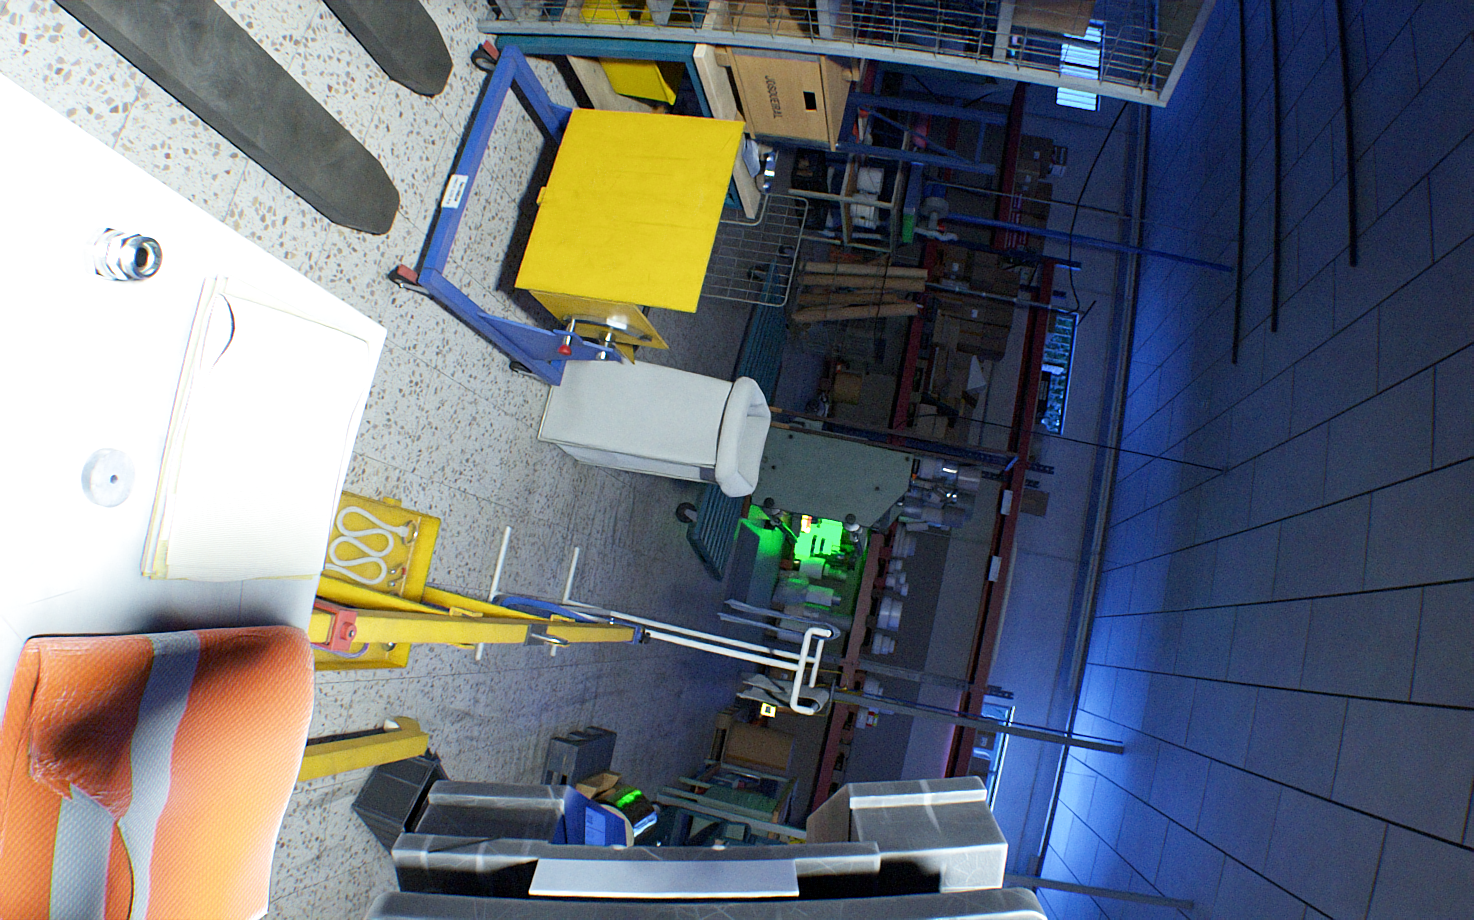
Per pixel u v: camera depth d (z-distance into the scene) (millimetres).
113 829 513
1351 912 3515
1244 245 7227
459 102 2129
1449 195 3820
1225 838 5263
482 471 2710
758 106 2385
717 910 114
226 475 590
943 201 7767
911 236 7156
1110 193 12081
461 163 2009
